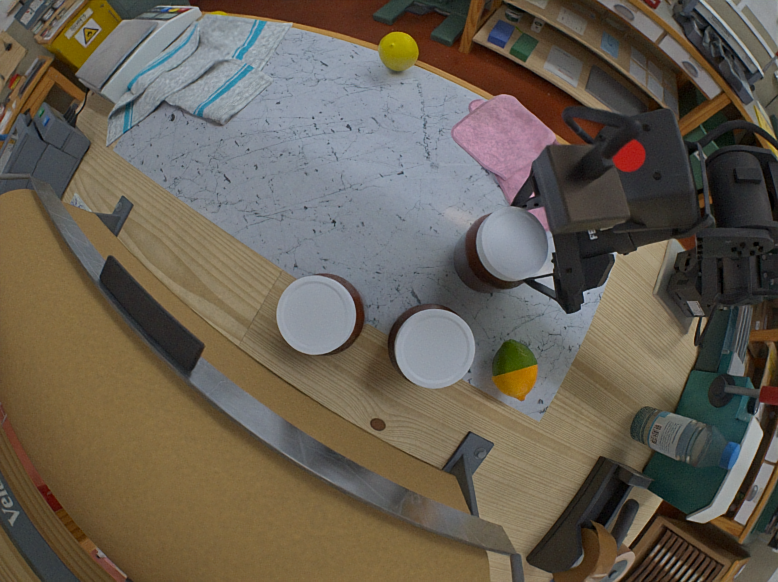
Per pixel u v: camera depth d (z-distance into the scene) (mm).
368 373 374
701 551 485
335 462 175
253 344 380
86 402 113
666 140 111
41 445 85
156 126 425
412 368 265
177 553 88
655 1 449
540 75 1264
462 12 1389
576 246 209
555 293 257
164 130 422
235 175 406
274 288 387
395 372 373
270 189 402
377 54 425
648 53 933
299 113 414
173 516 99
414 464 260
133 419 124
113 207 411
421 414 366
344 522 139
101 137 433
